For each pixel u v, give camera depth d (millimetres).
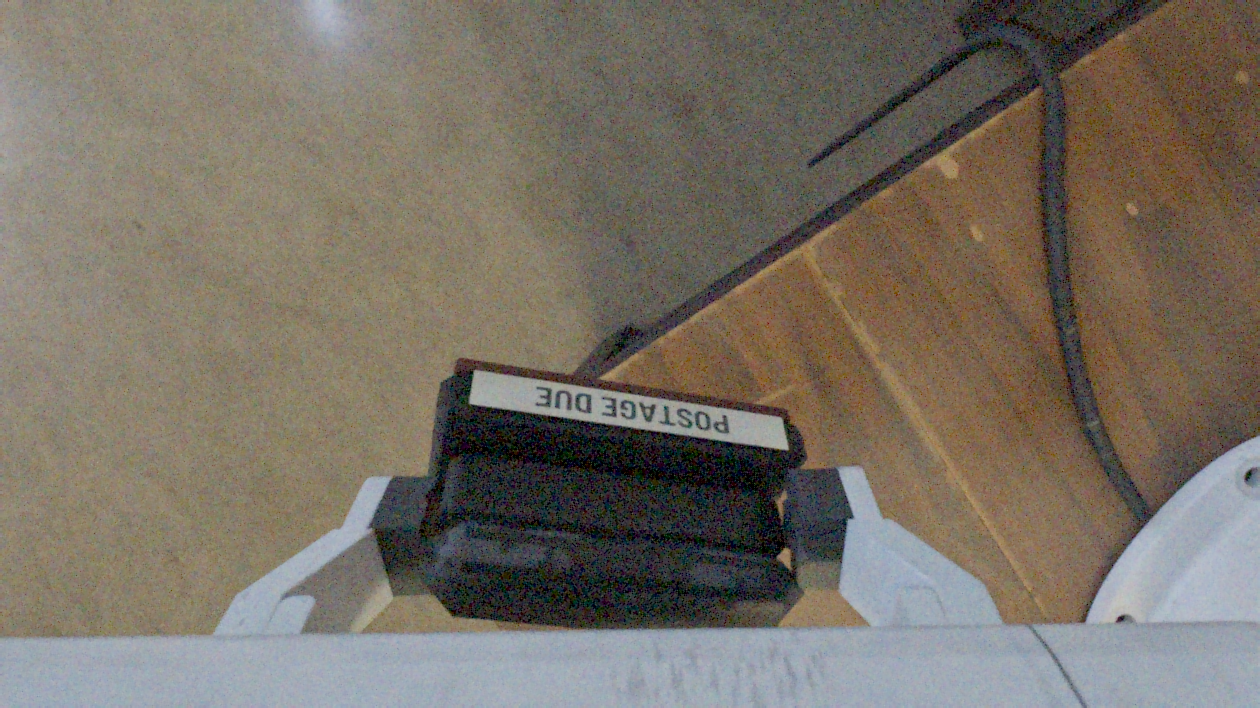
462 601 128
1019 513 327
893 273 317
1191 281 312
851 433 326
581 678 98
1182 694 92
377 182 1100
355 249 1113
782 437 155
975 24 991
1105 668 96
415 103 1084
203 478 1166
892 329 320
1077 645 99
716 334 324
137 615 1198
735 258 1089
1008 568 330
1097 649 99
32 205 1128
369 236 1110
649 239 1091
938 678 96
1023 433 323
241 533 1173
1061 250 306
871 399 324
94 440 1167
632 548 134
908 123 1056
